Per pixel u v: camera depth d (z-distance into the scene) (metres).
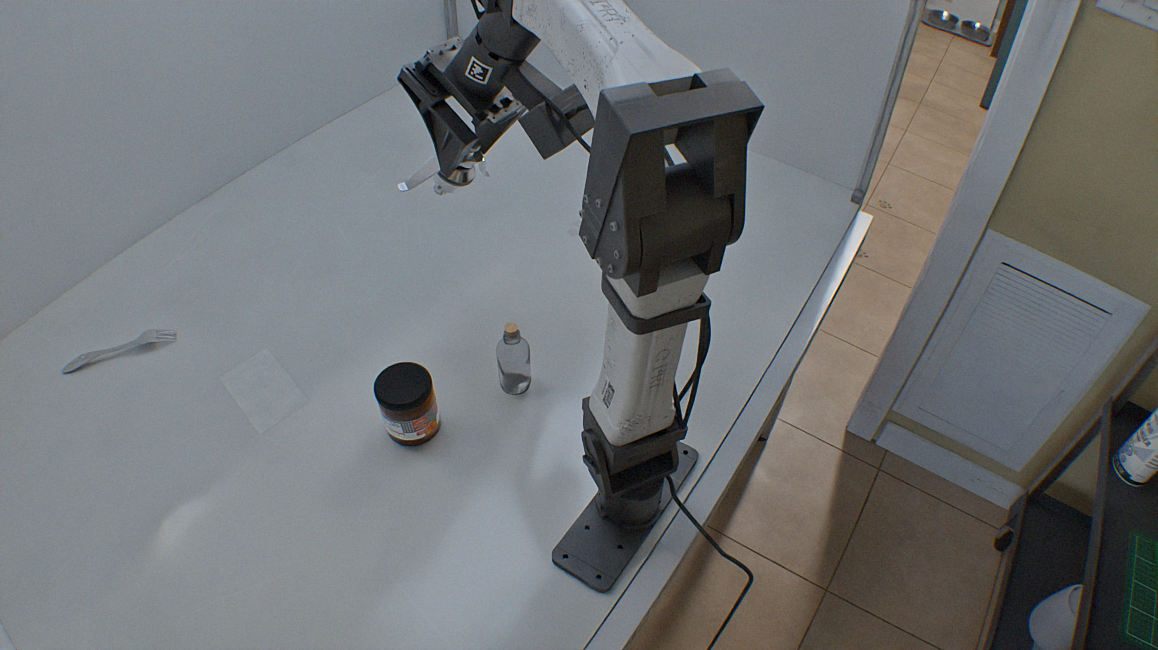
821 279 0.971
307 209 1.066
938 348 1.349
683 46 1.161
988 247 1.148
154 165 0.979
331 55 1.201
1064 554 1.203
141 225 1.002
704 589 1.357
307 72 1.172
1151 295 0.989
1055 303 1.121
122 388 0.788
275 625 0.590
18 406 0.755
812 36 1.010
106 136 0.881
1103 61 0.841
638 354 0.496
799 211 1.085
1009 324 1.209
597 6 0.420
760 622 1.302
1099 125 0.901
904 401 1.491
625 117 0.350
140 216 0.993
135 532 0.646
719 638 1.279
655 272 0.425
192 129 1.014
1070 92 0.903
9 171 0.762
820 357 1.831
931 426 1.490
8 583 0.579
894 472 1.561
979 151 1.051
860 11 0.937
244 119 1.098
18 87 0.726
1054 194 1.017
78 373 0.802
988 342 1.267
